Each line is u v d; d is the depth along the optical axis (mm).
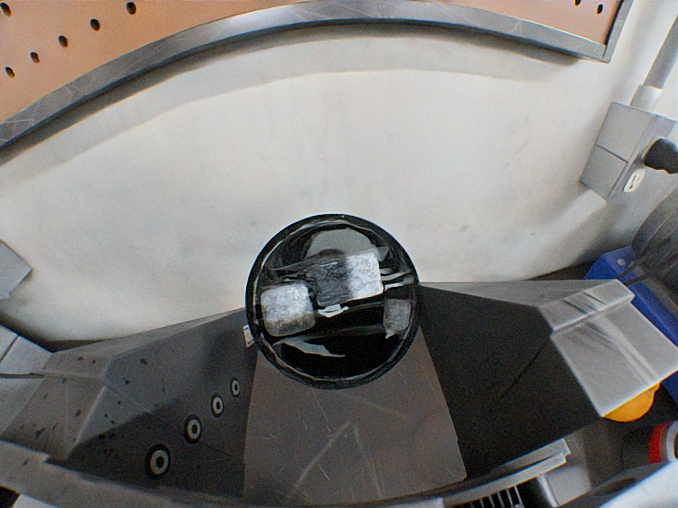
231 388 76
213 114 141
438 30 117
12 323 258
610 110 151
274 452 217
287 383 278
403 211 228
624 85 133
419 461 201
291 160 179
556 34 94
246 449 218
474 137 179
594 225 287
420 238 255
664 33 95
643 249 221
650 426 140
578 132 174
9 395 174
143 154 146
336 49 124
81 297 240
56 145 115
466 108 160
